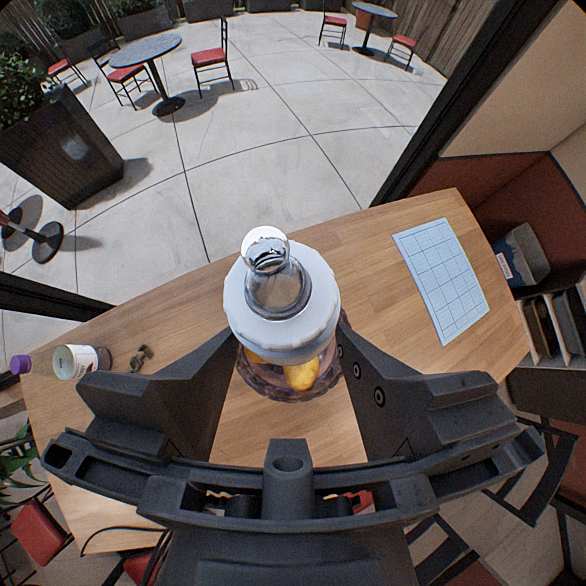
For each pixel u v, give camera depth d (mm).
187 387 67
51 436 335
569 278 874
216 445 381
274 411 406
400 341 451
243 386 413
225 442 384
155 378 54
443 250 505
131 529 302
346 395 421
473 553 1054
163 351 415
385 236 502
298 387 315
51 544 595
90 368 323
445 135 545
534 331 1155
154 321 426
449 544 337
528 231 1217
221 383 96
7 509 534
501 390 1466
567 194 851
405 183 844
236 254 468
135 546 295
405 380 59
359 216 508
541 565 993
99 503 312
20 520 598
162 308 433
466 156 686
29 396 349
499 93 358
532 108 430
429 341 454
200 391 76
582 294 720
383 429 69
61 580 776
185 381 66
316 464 385
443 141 577
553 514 1151
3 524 815
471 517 1182
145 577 110
